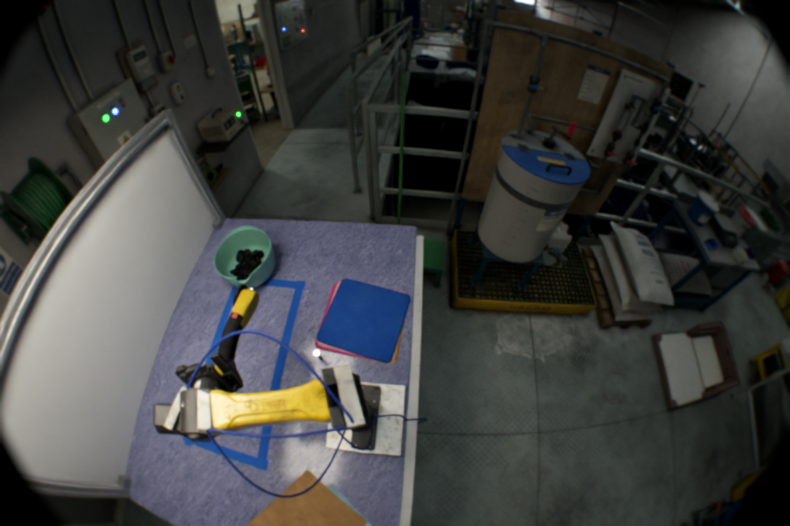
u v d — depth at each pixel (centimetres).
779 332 136.9
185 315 93.2
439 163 646.3
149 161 75.5
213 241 116.9
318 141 326.1
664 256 186.6
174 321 91.2
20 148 47.7
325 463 66.0
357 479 63.4
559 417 140.4
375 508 58.0
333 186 270.6
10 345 23.2
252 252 106.3
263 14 222.9
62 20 42.7
